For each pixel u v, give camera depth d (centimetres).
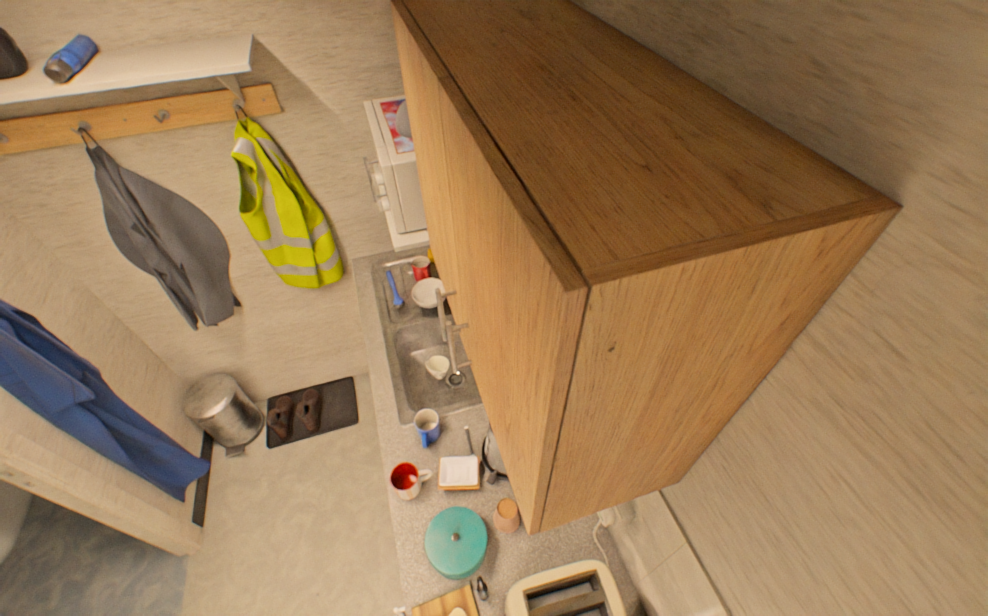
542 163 41.3
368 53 148.6
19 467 130.7
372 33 144.9
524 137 44.7
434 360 179.2
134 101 138.2
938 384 36.6
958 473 36.8
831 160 40.7
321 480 227.5
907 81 33.7
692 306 36.7
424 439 136.6
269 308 213.0
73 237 161.7
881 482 43.6
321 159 169.3
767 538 62.0
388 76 155.6
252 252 188.7
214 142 153.6
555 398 41.3
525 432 56.2
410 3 78.3
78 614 190.9
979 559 36.9
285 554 204.8
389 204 139.2
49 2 117.2
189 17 128.0
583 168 40.6
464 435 146.1
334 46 144.2
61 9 118.8
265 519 215.3
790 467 54.6
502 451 82.4
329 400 258.4
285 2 132.3
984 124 30.1
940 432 37.4
